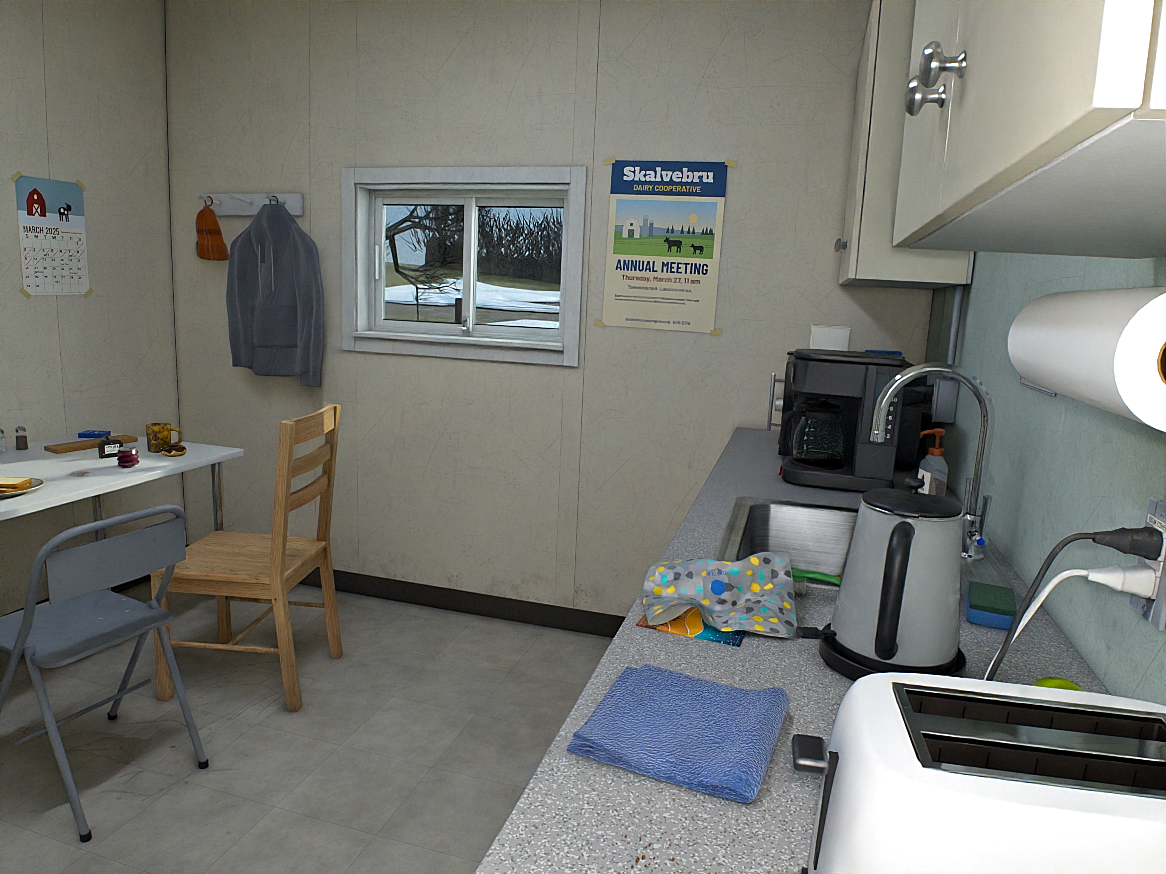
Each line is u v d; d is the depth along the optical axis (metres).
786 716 0.829
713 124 2.624
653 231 2.740
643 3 2.617
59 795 1.924
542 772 0.711
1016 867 0.392
